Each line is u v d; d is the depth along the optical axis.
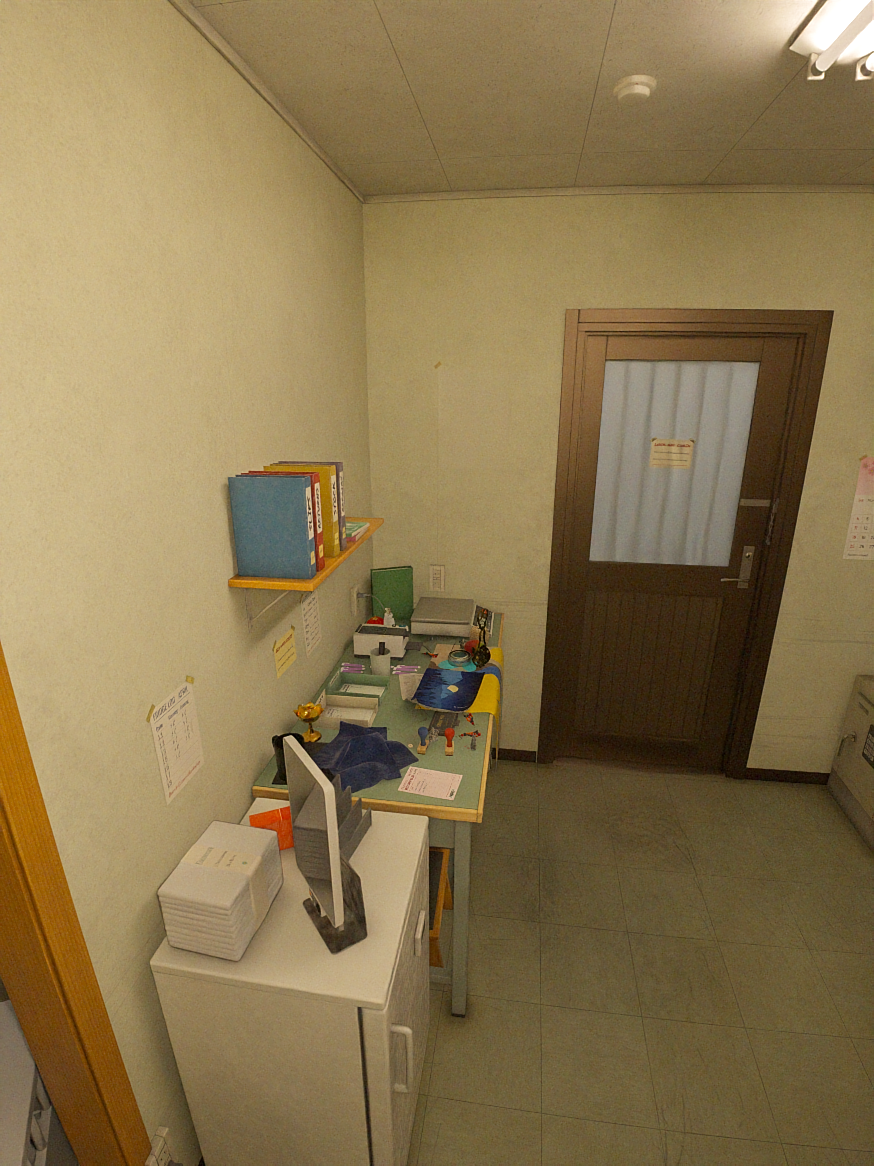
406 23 1.130
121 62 0.900
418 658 2.238
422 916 1.316
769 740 2.707
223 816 1.394
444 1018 1.716
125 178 0.936
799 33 1.112
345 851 1.256
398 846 1.322
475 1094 1.517
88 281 0.875
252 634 1.511
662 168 1.913
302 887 1.209
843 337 2.146
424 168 1.946
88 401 0.894
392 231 2.267
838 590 2.444
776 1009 1.719
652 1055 1.605
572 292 2.242
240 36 1.164
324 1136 1.141
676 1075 1.552
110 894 0.993
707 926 2.010
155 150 1.006
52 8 0.756
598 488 2.533
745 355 2.267
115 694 0.992
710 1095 1.500
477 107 1.499
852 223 2.025
